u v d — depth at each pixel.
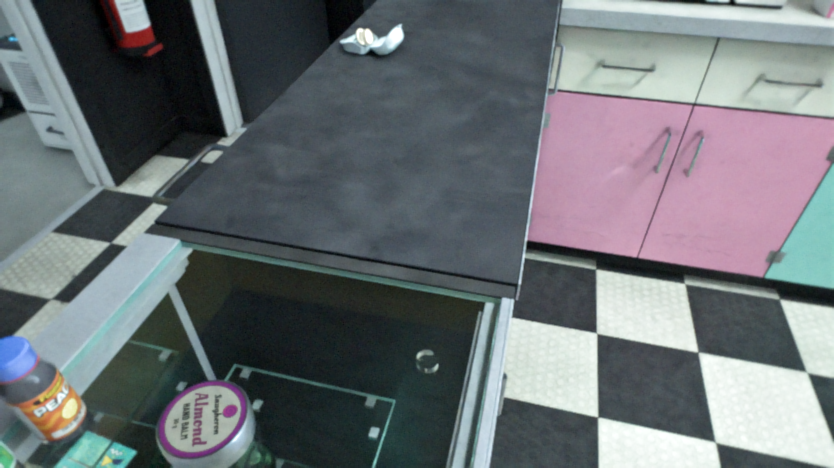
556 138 1.565
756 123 1.394
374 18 1.091
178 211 0.591
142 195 2.231
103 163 2.196
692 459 1.341
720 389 1.497
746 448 1.362
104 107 2.154
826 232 1.541
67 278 1.851
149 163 2.424
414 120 0.752
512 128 0.733
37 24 1.825
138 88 2.320
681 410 1.447
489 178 0.638
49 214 2.133
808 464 1.329
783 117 1.368
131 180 2.318
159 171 2.372
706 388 1.499
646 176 1.571
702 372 1.541
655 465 1.329
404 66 0.900
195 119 2.580
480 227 0.567
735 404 1.460
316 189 0.622
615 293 1.784
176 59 2.395
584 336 1.644
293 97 0.810
